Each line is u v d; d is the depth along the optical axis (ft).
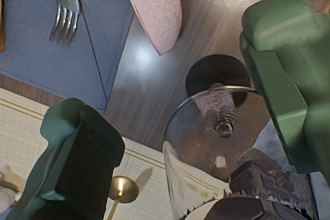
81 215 0.245
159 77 1.043
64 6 0.945
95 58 1.036
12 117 1.253
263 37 0.193
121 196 1.349
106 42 0.996
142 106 1.123
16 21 1.012
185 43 0.960
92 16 0.956
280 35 0.190
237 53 0.951
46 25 1.001
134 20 0.947
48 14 0.979
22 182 1.474
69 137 0.272
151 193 1.378
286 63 0.174
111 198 1.411
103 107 1.140
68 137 0.273
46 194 0.219
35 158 1.370
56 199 0.223
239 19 0.895
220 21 0.906
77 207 0.234
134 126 1.183
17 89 1.174
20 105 1.210
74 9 0.944
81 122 0.284
